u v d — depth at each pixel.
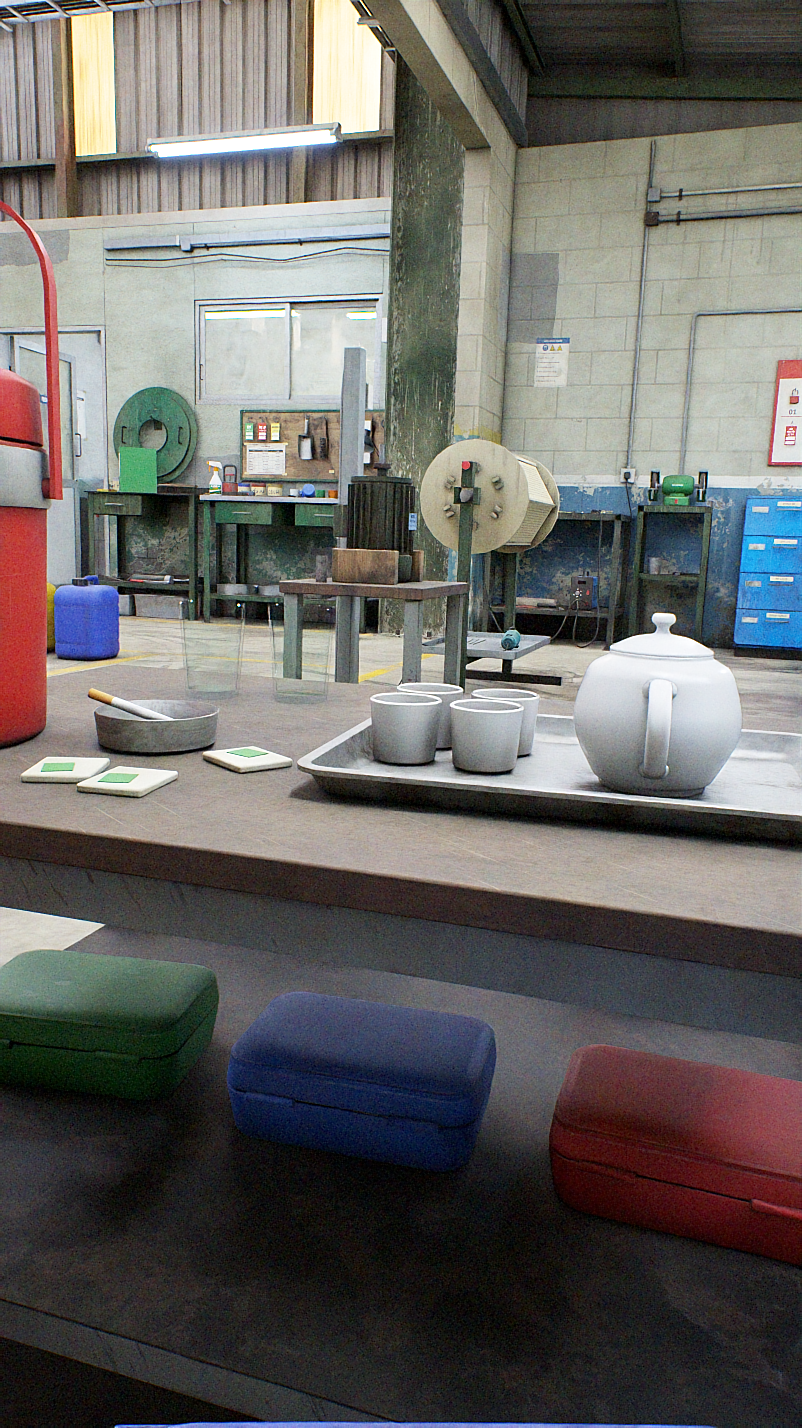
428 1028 0.876
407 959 0.533
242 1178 0.787
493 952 0.517
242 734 0.860
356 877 0.523
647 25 5.733
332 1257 0.706
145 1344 0.631
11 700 0.771
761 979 0.477
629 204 6.224
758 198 6.004
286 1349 0.627
